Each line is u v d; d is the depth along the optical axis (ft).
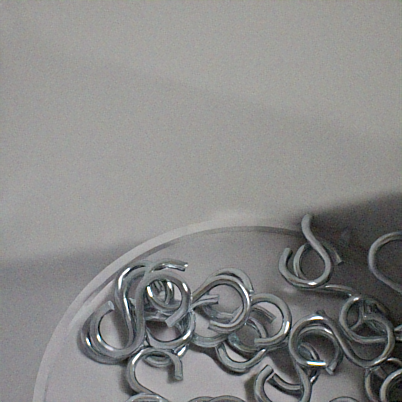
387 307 1.425
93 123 1.181
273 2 1.113
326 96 1.238
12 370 1.219
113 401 1.335
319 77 1.212
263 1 1.112
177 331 1.400
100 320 1.355
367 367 1.334
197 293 1.350
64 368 1.363
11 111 1.037
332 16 1.119
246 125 1.306
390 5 1.074
